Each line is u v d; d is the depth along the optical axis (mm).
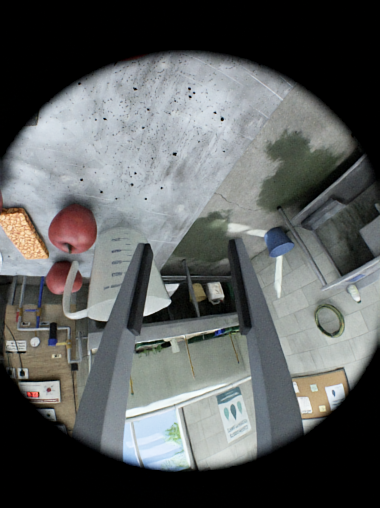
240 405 2278
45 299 1933
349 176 1250
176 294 2775
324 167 1393
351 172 1213
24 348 1243
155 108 176
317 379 1753
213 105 185
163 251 418
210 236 1925
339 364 1592
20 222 236
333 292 1732
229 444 1933
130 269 60
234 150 240
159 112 181
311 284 1939
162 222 334
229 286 2548
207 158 243
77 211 233
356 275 1189
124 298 53
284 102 896
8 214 219
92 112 164
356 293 1468
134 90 155
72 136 178
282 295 2244
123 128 186
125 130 189
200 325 1824
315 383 1764
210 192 298
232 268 61
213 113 193
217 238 1990
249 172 1310
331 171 1447
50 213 256
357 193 1469
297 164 1322
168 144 215
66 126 167
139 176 244
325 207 1482
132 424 1724
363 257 1503
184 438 1835
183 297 2765
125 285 56
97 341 1342
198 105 182
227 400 2246
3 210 219
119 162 219
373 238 1073
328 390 1622
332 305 1695
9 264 325
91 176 225
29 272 365
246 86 171
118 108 167
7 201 215
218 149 234
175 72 149
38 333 1352
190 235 1828
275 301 2325
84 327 1984
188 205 312
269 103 190
